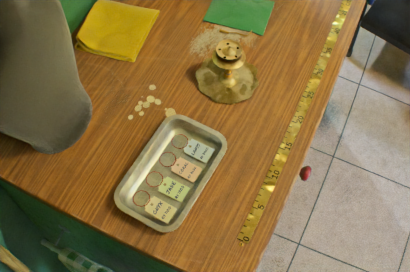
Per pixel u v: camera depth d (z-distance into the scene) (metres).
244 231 0.642
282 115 0.734
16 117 0.592
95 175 0.682
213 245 0.634
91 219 0.649
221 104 0.742
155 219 0.650
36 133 0.644
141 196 0.666
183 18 0.830
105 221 0.648
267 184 0.676
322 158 1.657
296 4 0.851
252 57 0.788
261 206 0.660
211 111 0.736
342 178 1.620
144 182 0.677
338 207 1.568
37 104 0.616
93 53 0.791
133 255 0.720
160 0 0.852
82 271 0.768
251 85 0.758
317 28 0.823
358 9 0.849
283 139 0.712
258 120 0.729
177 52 0.792
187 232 0.643
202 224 0.648
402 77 1.837
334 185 1.607
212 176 0.683
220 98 0.745
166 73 0.771
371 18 1.679
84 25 0.781
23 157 0.695
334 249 1.497
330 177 1.622
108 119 0.728
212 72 0.770
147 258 0.692
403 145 1.684
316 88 0.757
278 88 0.758
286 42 0.805
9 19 0.517
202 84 0.758
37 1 0.574
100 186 0.674
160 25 0.822
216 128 0.722
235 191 0.672
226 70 0.743
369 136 1.702
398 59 1.882
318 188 1.602
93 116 0.731
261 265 1.473
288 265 1.472
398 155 1.664
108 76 0.768
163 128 0.695
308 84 0.761
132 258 0.743
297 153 0.702
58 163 0.691
